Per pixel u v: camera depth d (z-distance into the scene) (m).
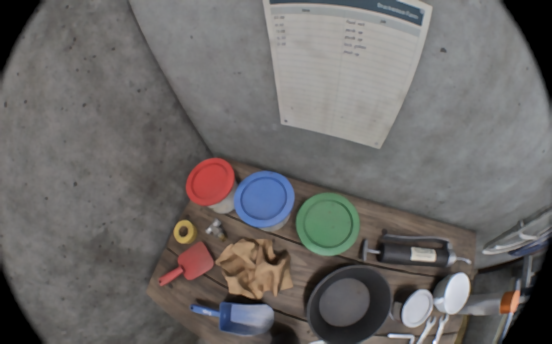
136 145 0.350
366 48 0.164
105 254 0.288
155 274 0.422
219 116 0.429
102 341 0.182
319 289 0.323
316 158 0.420
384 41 0.143
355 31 0.151
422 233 0.381
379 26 0.130
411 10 0.090
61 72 0.113
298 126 0.347
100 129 0.246
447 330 0.175
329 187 0.514
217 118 0.440
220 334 0.320
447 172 0.245
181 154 0.513
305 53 0.208
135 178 0.369
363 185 0.429
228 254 0.432
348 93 0.235
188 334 0.736
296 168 0.499
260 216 0.384
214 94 0.362
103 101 0.232
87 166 0.233
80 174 0.218
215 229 0.459
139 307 0.391
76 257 0.199
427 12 0.080
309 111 0.301
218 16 0.192
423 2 0.074
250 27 0.200
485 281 0.469
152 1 0.166
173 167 0.494
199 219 0.512
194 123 0.510
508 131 0.089
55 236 0.150
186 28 0.222
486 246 0.234
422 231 0.384
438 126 0.192
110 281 0.292
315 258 0.413
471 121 0.142
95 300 0.223
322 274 0.387
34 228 0.096
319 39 0.181
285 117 0.340
